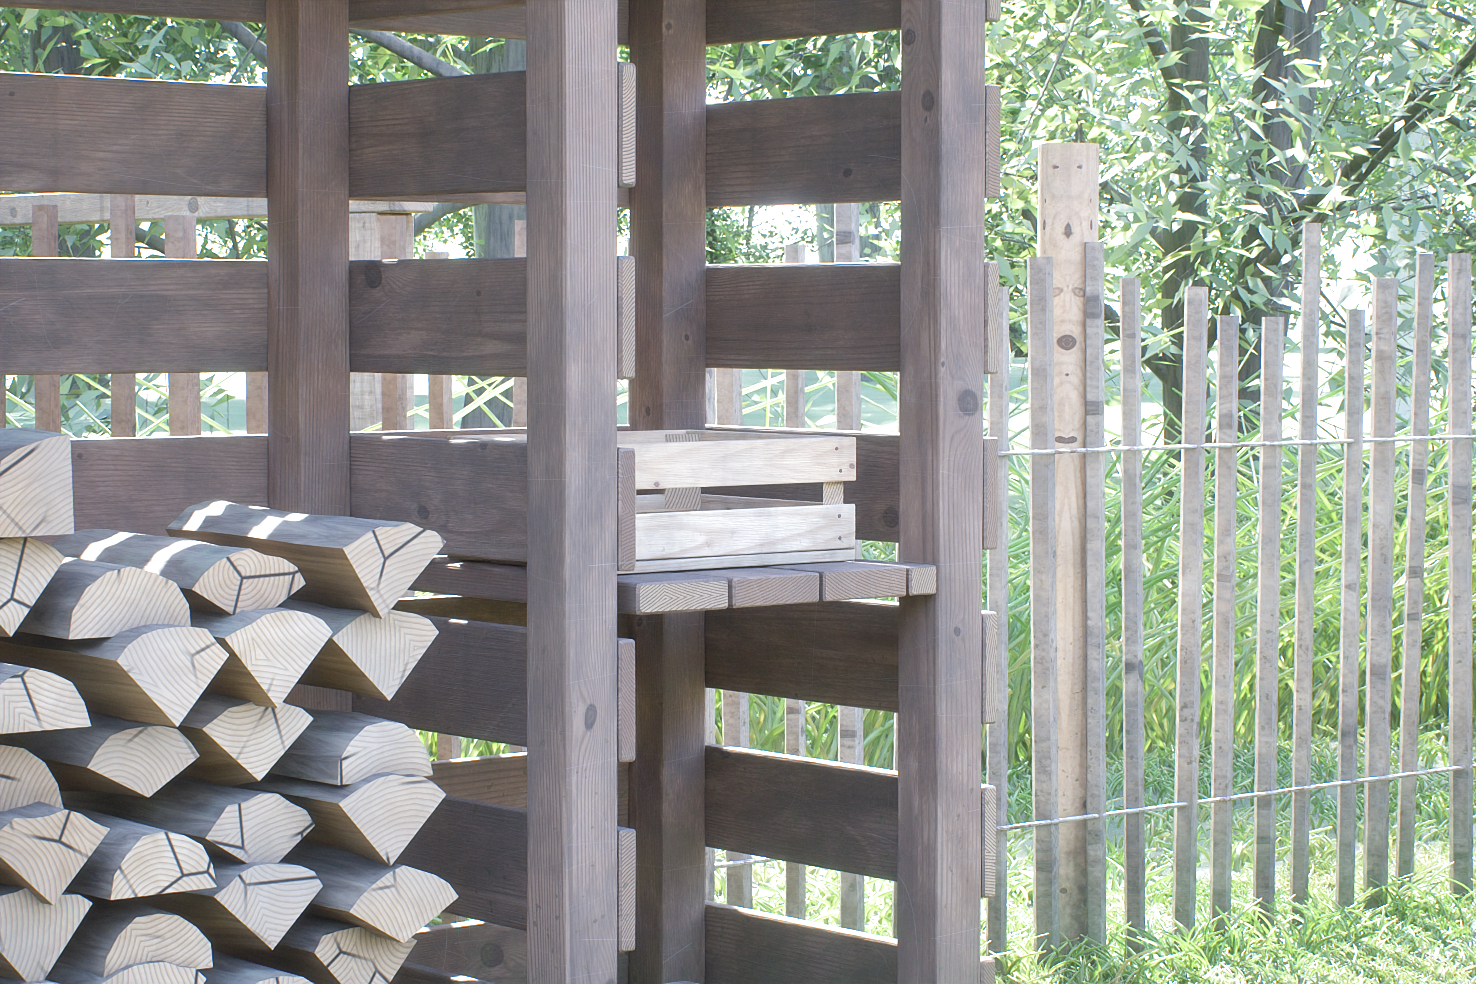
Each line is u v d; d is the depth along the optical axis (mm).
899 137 3461
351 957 3049
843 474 3372
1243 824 5695
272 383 3408
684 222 3671
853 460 3380
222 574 2948
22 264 3240
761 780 3653
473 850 3280
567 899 3075
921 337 3359
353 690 3080
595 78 3057
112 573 2860
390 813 3028
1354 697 4910
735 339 3663
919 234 3356
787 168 3591
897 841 3497
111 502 3311
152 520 3340
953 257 3345
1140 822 4647
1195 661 4691
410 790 3040
